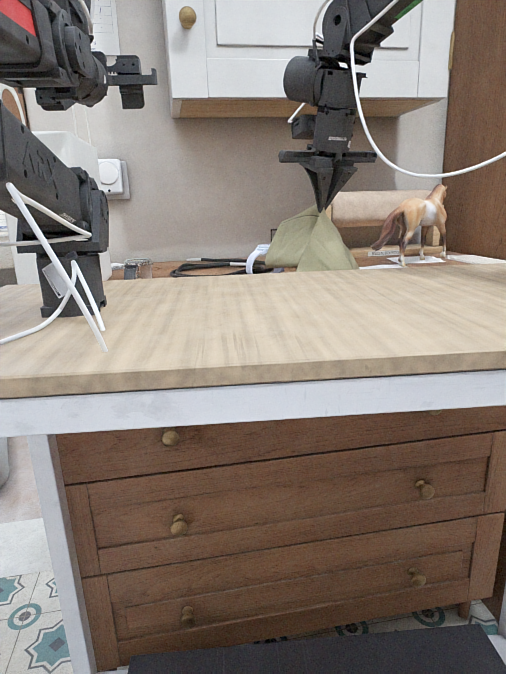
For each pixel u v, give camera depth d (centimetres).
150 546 86.6
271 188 113.2
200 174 109.4
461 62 108.1
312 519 91.4
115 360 33.1
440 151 117.9
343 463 88.9
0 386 30.8
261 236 116.1
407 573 100.3
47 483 73.2
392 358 32.3
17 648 109.6
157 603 91.0
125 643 92.1
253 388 32.4
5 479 170.1
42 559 136.8
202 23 82.1
